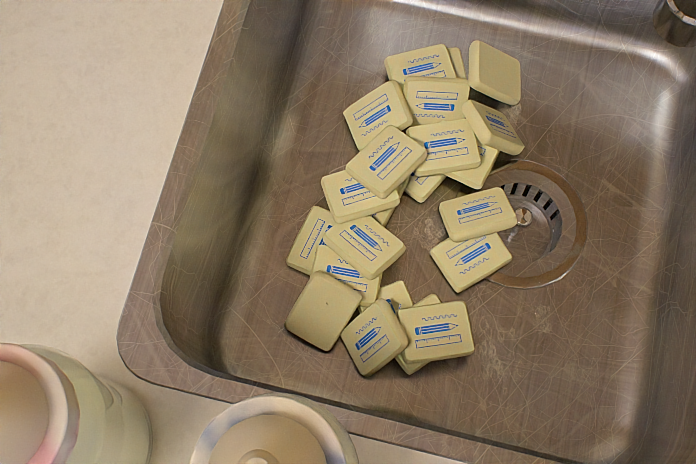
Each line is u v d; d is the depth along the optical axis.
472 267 0.615
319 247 0.610
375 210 0.605
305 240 0.621
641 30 0.663
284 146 0.647
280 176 0.641
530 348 0.609
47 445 0.312
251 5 0.514
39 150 0.479
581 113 0.660
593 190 0.643
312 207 0.630
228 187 0.559
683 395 0.532
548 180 0.645
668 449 0.529
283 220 0.635
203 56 0.496
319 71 0.668
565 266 0.625
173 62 0.495
